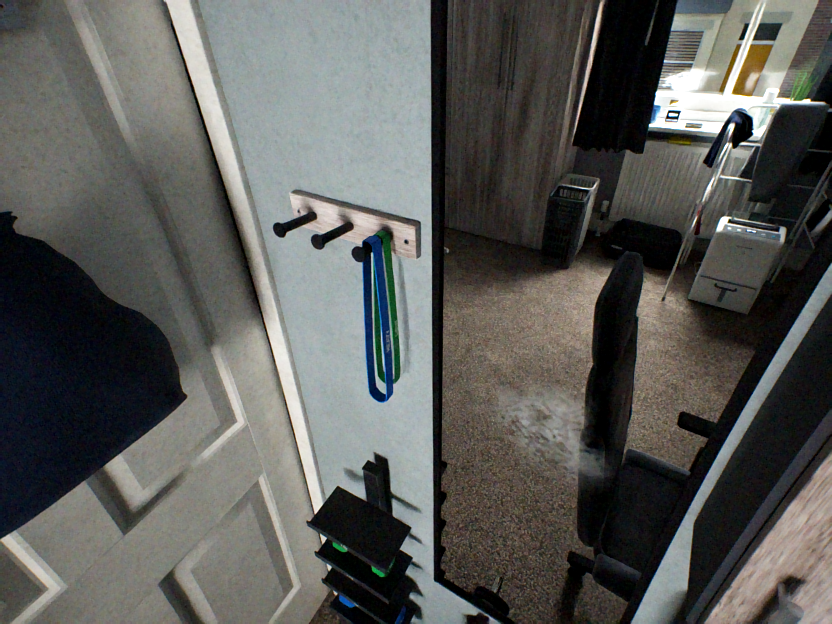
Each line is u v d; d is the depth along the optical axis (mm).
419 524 1169
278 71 659
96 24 631
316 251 820
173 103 735
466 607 1273
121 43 659
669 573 806
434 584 1302
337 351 953
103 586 889
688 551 757
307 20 598
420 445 984
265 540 1293
